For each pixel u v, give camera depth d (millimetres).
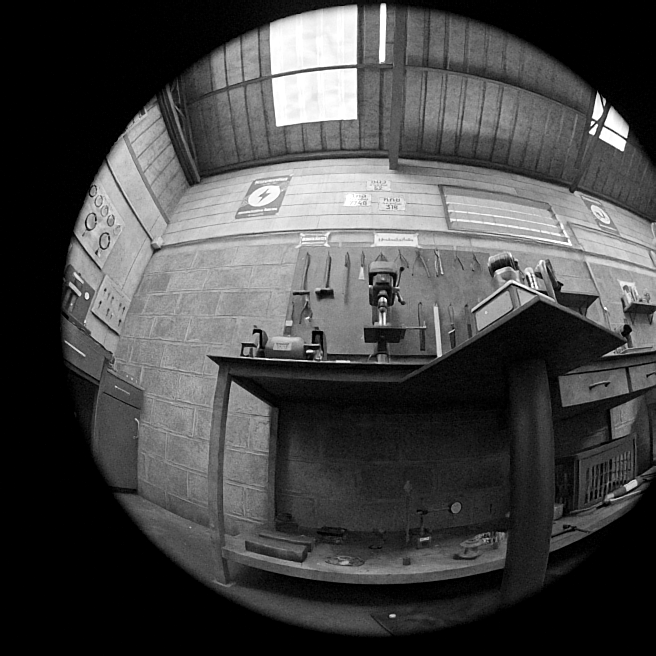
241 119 2130
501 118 2133
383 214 2160
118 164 1219
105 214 1240
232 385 1512
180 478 1209
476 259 1861
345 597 616
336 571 597
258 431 1400
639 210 2574
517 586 377
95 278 1271
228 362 892
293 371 892
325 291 1728
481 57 1597
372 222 2114
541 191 2465
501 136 2304
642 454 1214
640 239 2320
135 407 1351
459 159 2519
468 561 635
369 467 1336
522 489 522
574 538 581
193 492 1180
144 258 1899
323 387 1120
